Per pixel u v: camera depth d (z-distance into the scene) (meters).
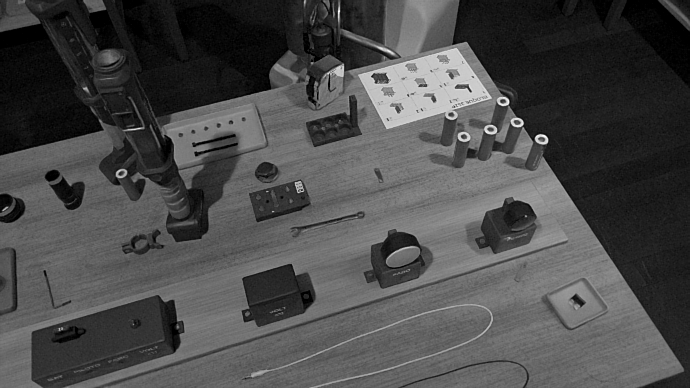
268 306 0.751
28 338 0.797
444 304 0.821
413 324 0.806
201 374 0.774
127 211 0.929
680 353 1.533
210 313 0.811
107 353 0.730
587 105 2.051
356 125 1.010
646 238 1.735
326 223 0.900
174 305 0.819
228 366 0.779
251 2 2.440
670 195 1.822
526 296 0.825
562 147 1.945
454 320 0.807
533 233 0.832
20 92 2.168
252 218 0.914
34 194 0.953
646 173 1.873
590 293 0.822
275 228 0.902
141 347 0.734
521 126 0.917
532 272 0.846
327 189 0.942
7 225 0.919
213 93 2.137
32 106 2.125
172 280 0.855
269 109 1.048
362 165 0.969
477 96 1.052
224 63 2.228
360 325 0.807
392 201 0.925
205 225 0.909
